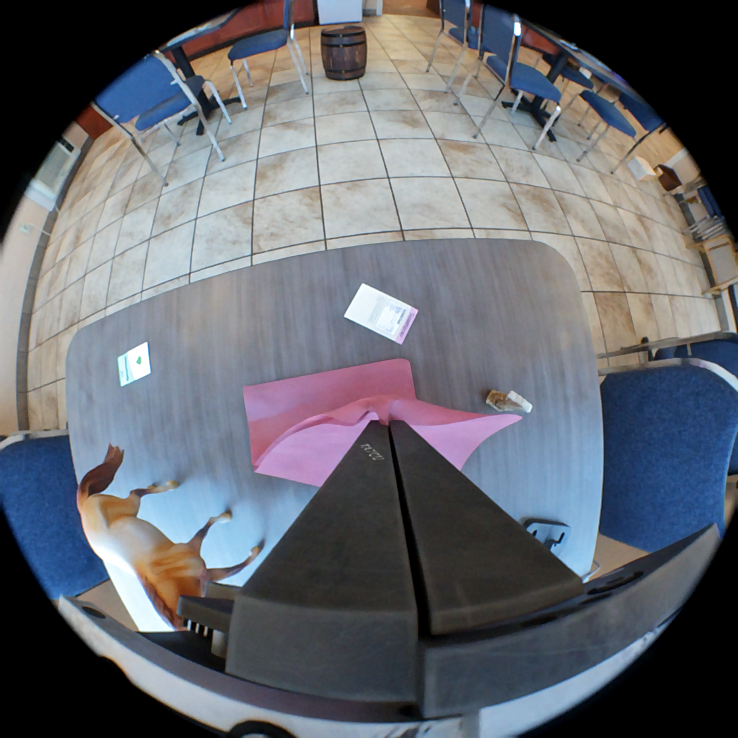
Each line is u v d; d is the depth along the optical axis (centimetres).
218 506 23.3
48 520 24.7
